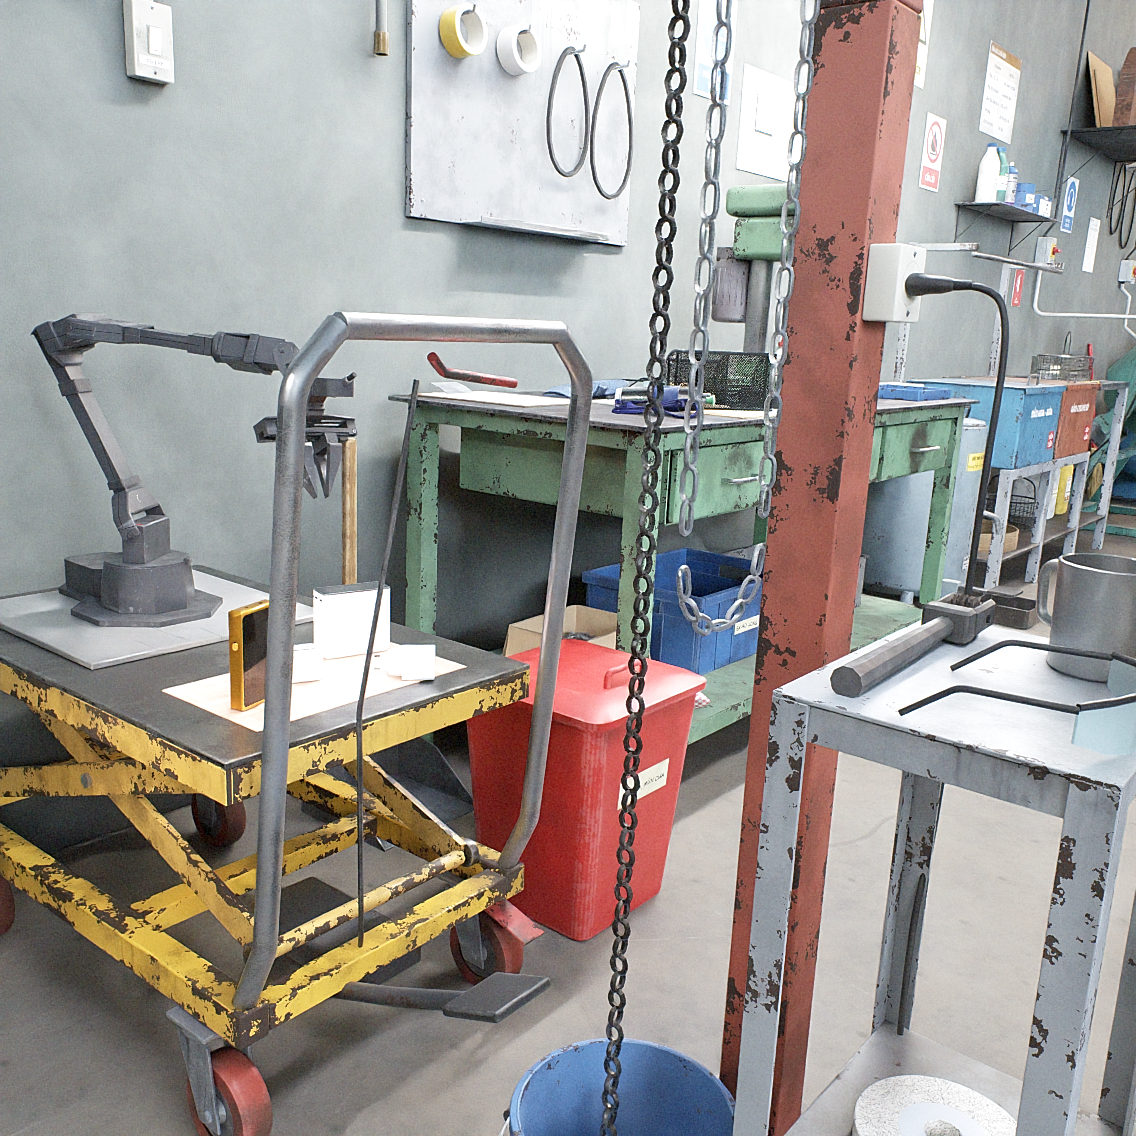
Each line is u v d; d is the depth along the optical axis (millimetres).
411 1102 1425
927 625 922
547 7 2588
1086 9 5462
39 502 1874
